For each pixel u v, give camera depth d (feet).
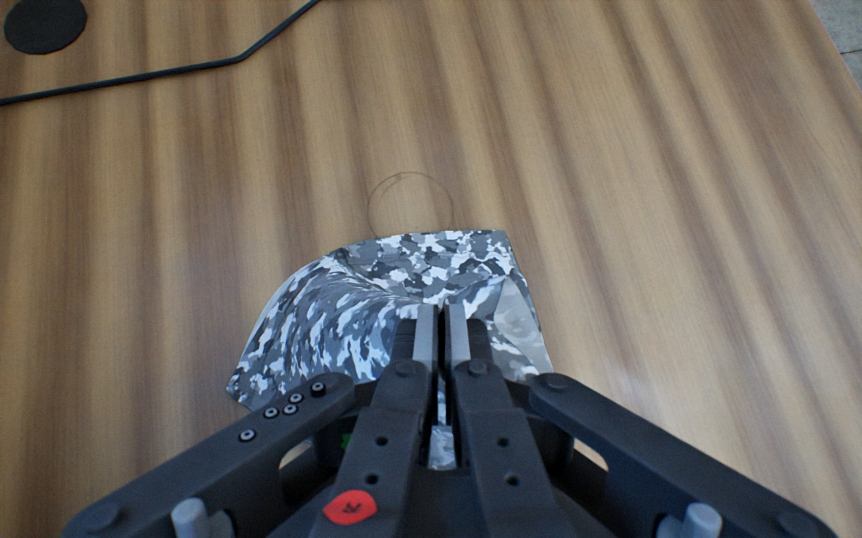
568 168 1.052
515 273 0.970
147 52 1.123
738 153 1.072
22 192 1.010
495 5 1.185
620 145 1.072
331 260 0.957
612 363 0.927
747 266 0.992
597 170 1.052
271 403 0.343
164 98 1.086
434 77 1.117
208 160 1.041
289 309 0.887
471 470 0.277
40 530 0.822
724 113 1.103
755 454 0.882
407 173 1.040
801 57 1.155
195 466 0.286
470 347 0.444
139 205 1.006
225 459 0.291
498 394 0.349
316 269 0.942
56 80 1.095
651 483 0.282
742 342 0.944
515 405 0.362
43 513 0.830
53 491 0.841
